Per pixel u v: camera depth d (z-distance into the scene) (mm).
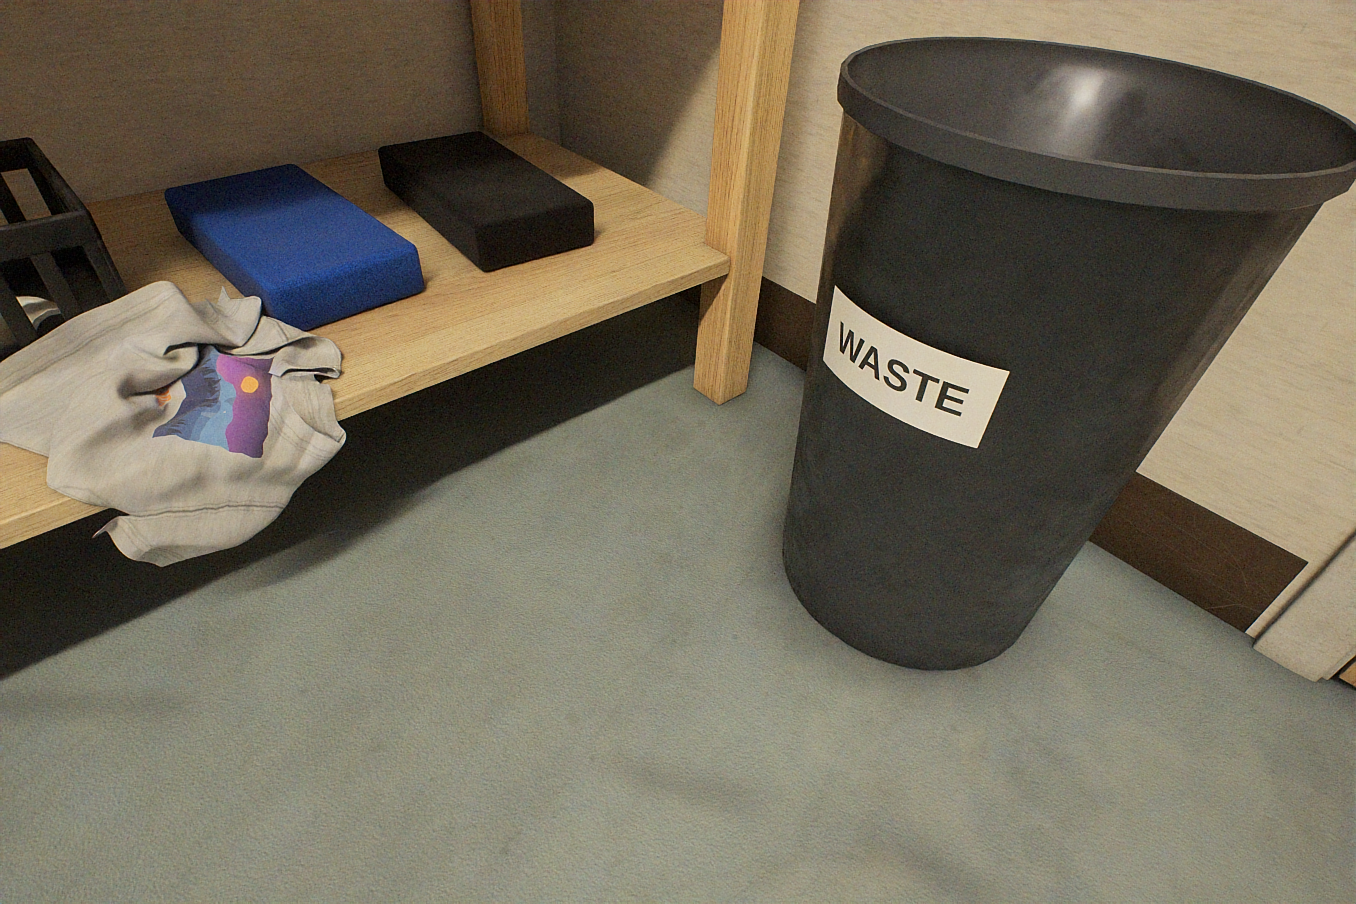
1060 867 517
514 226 720
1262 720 615
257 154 926
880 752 576
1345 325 541
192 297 668
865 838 526
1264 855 530
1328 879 520
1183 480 672
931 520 515
